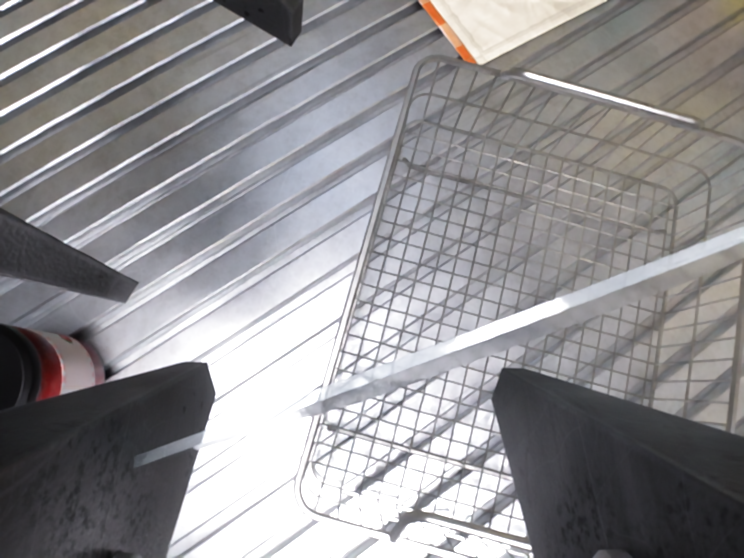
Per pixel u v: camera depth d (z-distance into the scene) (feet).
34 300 1.046
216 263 1.077
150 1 1.241
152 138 1.140
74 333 1.037
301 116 1.167
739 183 1.162
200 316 1.089
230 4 0.332
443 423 1.054
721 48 1.249
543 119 1.182
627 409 0.211
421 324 1.027
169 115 1.154
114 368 1.058
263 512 0.967
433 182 1.136
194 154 1.134
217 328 1.046
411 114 1.174
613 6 1.270
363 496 0.945
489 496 0.986
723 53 1.246
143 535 0.218
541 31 1.231
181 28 1.209
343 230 1.103
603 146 1.215
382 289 1.044
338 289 1.073
